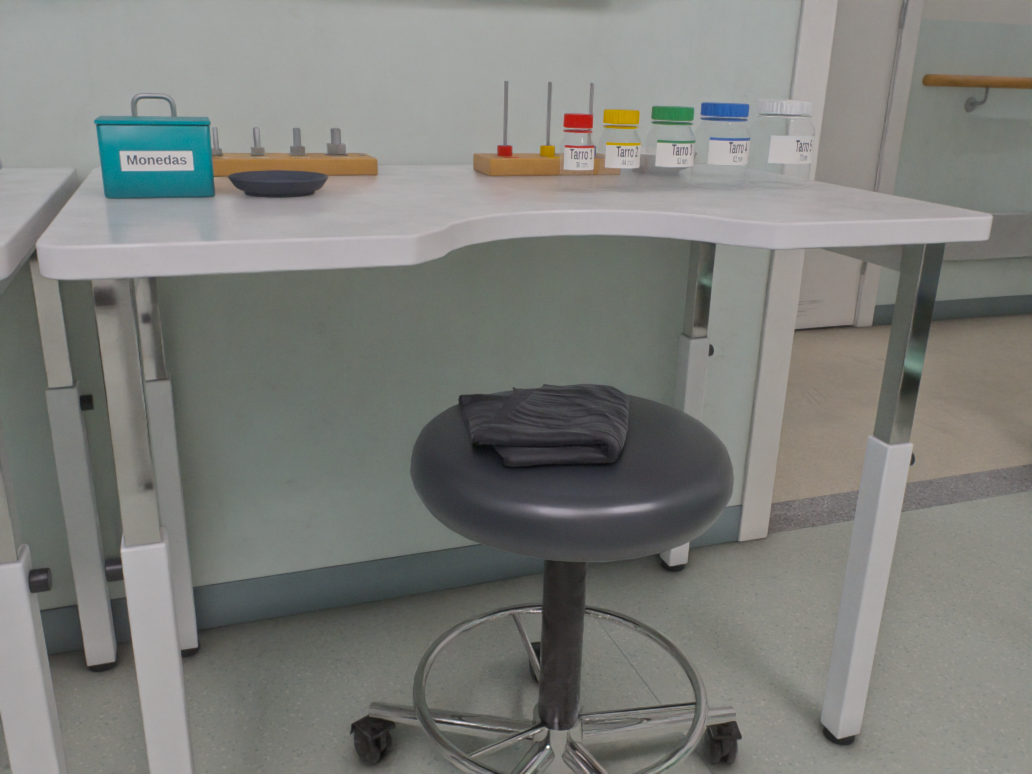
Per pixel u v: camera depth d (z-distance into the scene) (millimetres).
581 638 1059
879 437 1142
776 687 1394
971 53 3238
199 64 1230
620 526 833
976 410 2606
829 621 1568
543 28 1374
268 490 1460
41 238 726
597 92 1435
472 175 1248
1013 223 3540
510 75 1379
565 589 1022
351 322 1418
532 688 1375
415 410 1503
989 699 1381
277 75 1268
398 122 1345
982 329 3472
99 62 1190
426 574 1605
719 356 1678
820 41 1527
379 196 1019
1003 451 2320
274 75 1267
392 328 1444
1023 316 3687
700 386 1594
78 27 1169
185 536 1361
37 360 1280
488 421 968
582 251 1514
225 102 1256
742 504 1802
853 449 2303
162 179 949
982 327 3500
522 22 1360
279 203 945
